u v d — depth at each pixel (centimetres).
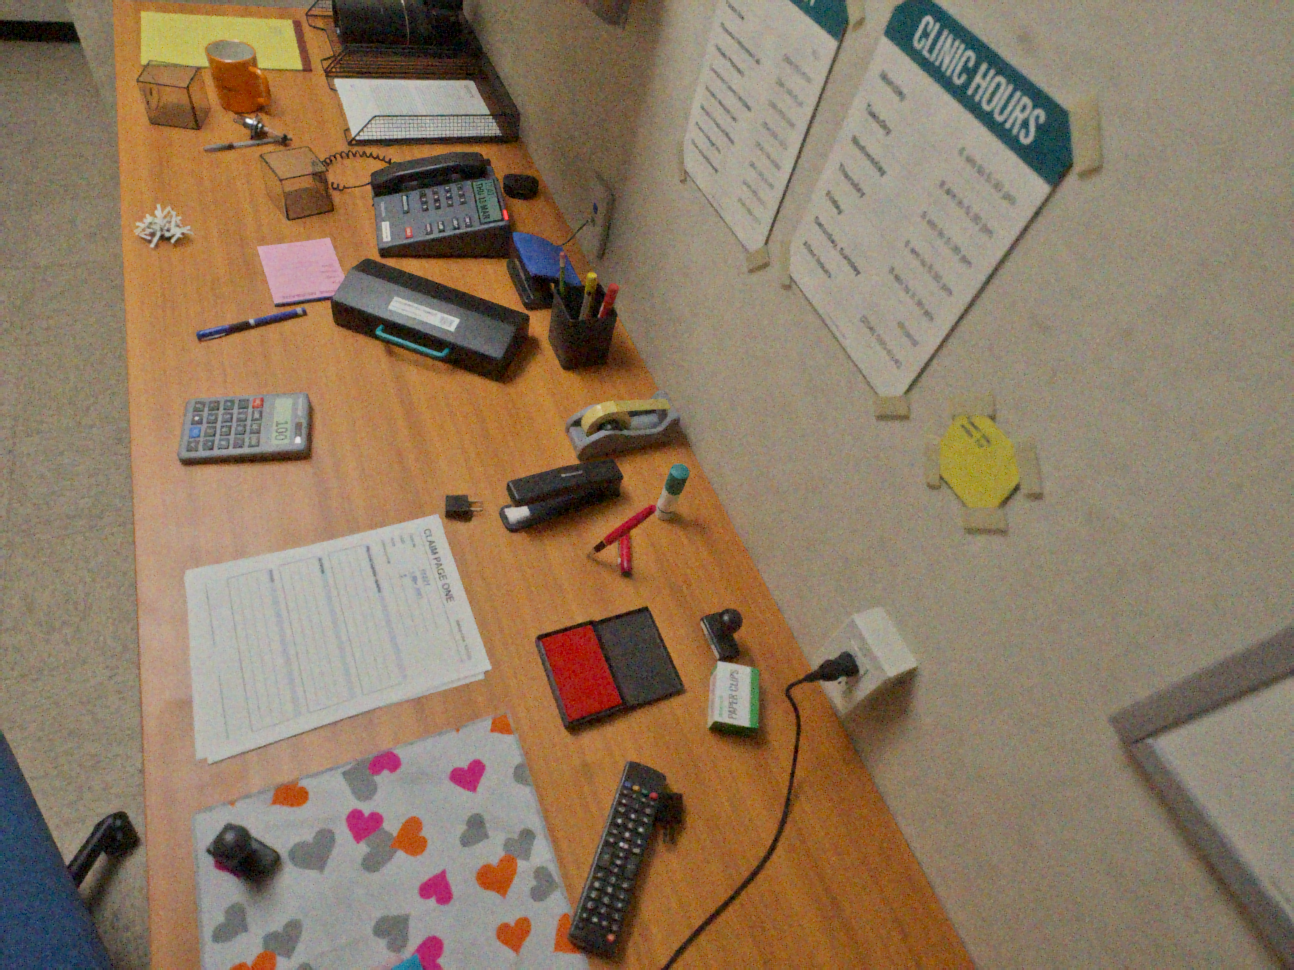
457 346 105.6
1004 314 56.6
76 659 142.9
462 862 70.3
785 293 81.0
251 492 89.8
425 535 90.7
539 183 142.3
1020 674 61.9
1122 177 46.9
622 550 93.9
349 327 108.8
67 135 236.5
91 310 195.4
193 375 98.6
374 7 153.3
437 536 90.9
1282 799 44.0
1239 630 45.8
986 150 54.9
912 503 69.5
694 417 106.2
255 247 115.9
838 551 81.4
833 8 66.0
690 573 95.2
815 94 70.2
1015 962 68.9
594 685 82.1
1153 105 44.5
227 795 69.9
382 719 76.8
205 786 70.0
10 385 176.8
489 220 121.3
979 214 56.5
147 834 66.8
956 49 55.5
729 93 82.7
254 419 94.0
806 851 77.2
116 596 151.7
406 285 108.6
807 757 83.4
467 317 107.4
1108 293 49.1
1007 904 68.4
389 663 80.3
